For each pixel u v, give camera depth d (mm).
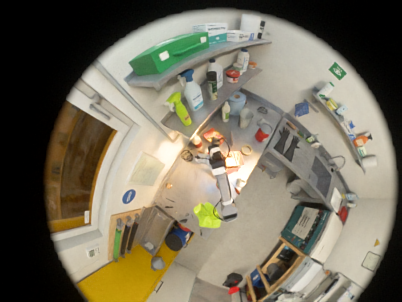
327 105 390
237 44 157
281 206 1859
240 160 882
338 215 945
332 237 845
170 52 99
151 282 598
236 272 1808
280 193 1869
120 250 550
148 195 807
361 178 542
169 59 121
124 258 610
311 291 658
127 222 559
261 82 732
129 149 396
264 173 1882
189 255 1826
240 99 789
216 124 998
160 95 346
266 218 1852
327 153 902
